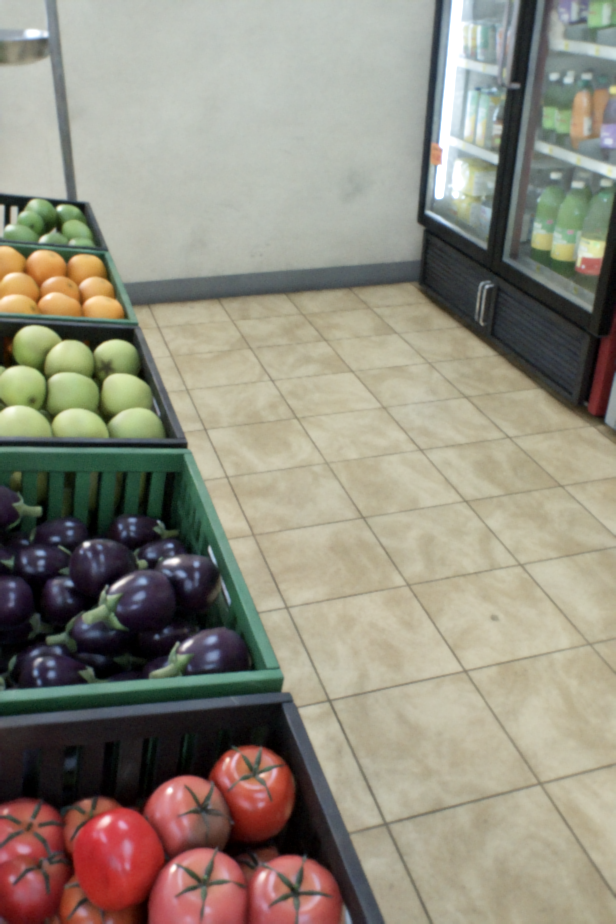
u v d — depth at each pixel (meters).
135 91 3.367
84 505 1.011
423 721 1.740
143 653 0.840
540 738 1.708
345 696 1.795
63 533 0.952
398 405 2.971
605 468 2.627
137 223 3.608
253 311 3.730
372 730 1.717
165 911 0.531
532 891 1.426
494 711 1.767
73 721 0.627
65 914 0.576
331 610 2.030
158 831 0.580
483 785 1.608
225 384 3.089
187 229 3.682
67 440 0.994
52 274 1.571
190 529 0.982
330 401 2.987
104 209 3.542
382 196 3.870
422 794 1.588
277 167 3.670
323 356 3.324
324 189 3.776
